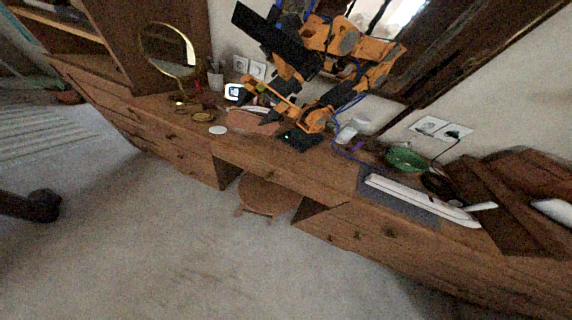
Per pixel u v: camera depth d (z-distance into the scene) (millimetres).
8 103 1231
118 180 936
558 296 389
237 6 165
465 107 481
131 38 439
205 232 817
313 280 754
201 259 724
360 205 385
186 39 417
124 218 786
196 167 753
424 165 497
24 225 682
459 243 342
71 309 537
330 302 703
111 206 817
